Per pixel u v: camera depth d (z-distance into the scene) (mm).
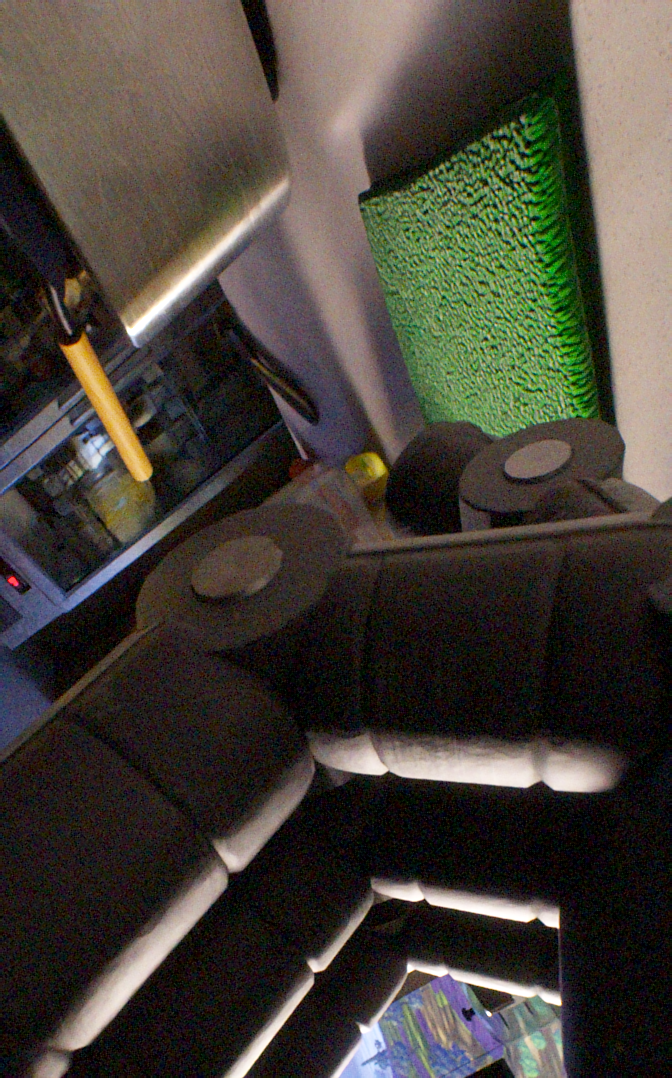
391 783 59
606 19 155
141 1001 53
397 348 355
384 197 260
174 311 348
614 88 161
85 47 284
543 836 53
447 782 57
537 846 53
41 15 278
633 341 193
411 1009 2561
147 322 344
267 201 328
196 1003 54
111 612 4009
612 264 185
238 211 326
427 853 57
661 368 188
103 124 297
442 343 271
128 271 327
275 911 57
